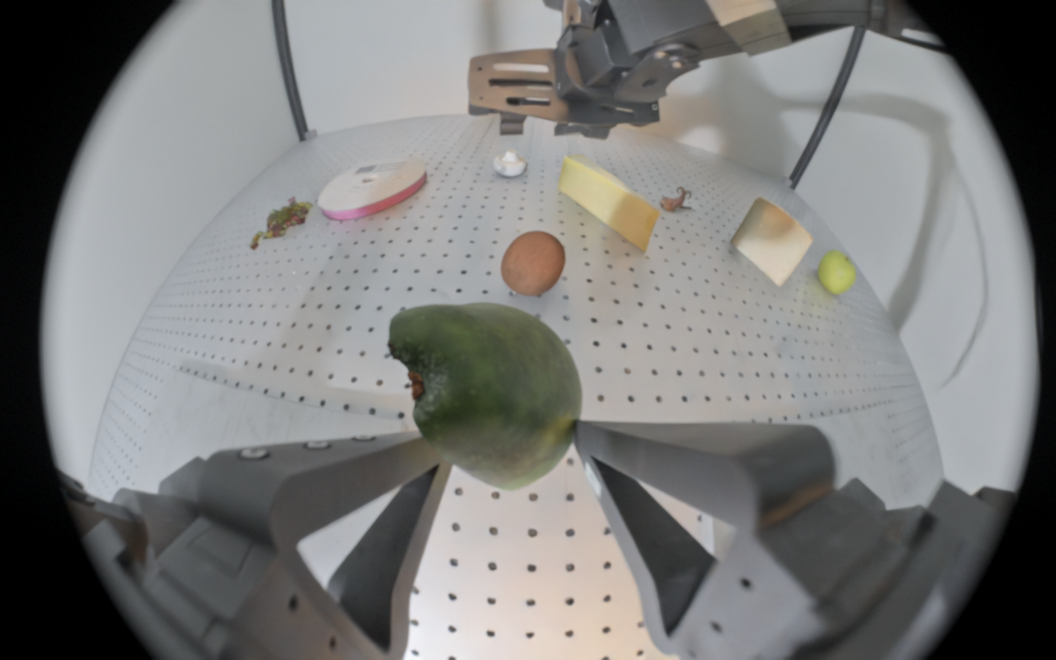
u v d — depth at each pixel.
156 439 0.119
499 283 0.282
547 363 0.085
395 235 0.315
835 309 0.340
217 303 0.238
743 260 0.359
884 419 0.214
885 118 0.237
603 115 0.175
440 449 0.060
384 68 0.477
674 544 0.052
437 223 0.331
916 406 0.246
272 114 0.419
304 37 0.319
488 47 0.471
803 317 0.312
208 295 0.244
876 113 0.259
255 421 0.165
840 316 0.333
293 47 0.330
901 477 0.176
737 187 0.534
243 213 0.357
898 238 0.324
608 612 0.139
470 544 0.160
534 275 0.240
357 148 0.492
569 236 0.333
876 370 0.278
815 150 0.534
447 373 0.059
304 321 0.239
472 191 0.377
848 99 0.329
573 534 0.173
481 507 0.175
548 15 0.401
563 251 0.258
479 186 0.386
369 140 0.519
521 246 0.242
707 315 0.287
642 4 0.060
